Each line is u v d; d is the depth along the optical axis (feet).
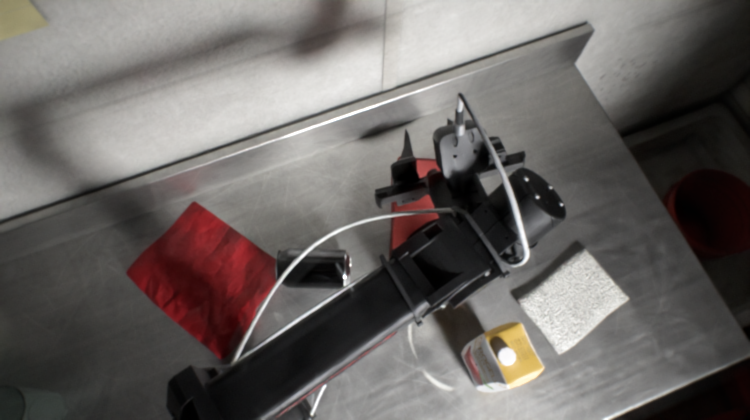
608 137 3.314
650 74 4.435
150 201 3.026
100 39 1.996
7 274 3.012
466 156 1.695
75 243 3.075
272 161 3.144
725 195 5.412
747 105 5.555
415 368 2.834
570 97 3.414
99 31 1.962
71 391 2.794
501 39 3.062
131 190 2.847
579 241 3.079
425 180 1.977
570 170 3.235
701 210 5.762
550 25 3.127
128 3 1.901
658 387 2.801
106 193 2.829
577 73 3.476
